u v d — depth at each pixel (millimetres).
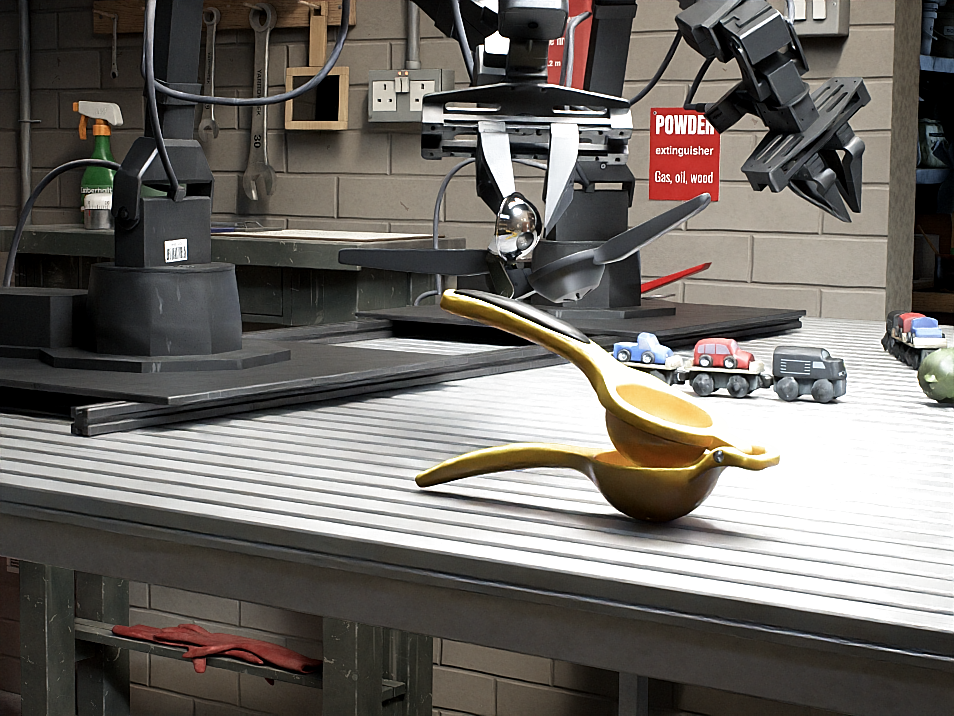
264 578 1099
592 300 2192
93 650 3607
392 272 3103
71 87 3677
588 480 1255
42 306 1687
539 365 1892
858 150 1871
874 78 2776
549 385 1752
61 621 3507
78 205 3692
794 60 1837
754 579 958
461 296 1161
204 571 1126
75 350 1668
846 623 888
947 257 4618
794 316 2278
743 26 1807
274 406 1574
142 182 1632
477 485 1221
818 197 1894
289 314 3106
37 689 3504
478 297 1156
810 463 1322
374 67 3273
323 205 3358
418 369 1681
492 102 1397
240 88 3442
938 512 1144
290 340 2051
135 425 1446
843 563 1003
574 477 1261
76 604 3784
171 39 1636
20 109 3725
